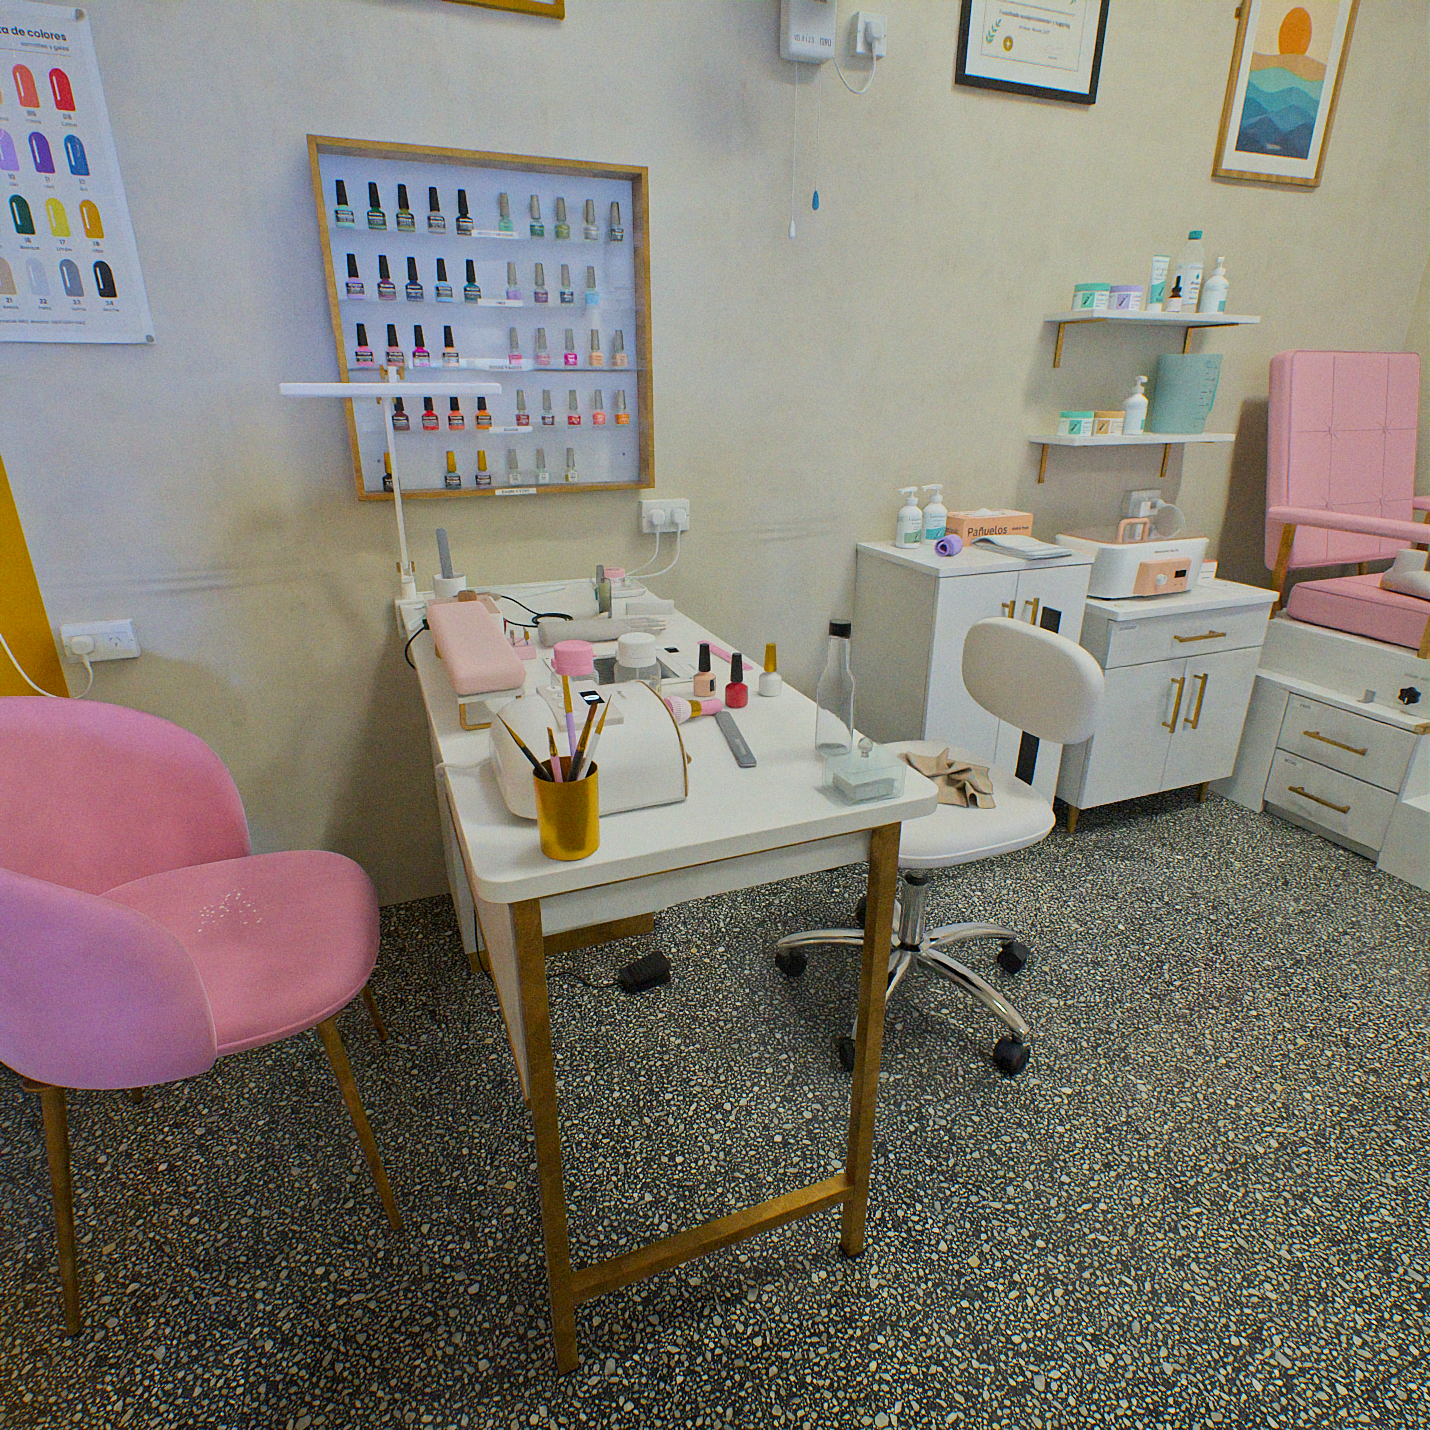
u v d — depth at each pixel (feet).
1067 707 4.958
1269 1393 3.569
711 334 6.343
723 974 6.089
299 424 5.544
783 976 6.070
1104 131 6.990
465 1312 3.873
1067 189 7.038
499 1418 3.477
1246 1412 3.502
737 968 6.152
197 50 4.762
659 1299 3.929
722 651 4.808
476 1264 4.083
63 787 4.221
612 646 4.936
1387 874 7.350
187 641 5.718
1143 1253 4.142
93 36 4.588
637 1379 3.614
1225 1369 3.655
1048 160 6.890
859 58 6.089
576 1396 3.553
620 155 5.724
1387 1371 3.649
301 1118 4.891
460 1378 3.616
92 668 5.563
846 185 6.352
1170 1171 4.573
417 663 4.630
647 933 6.541
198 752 4.596
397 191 5.312
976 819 4.842
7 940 2.973
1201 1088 5.113
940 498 7.198
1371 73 7.794
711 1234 3.714
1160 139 7.208
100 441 5.182
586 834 2.708
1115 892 7.081
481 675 3.624
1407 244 8.659
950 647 6.671
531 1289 3.971
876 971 3.521
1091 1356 3.703
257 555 5.704
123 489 5.306
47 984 3.070
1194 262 7.340
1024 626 5.260
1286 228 8.017
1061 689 4.977
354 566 5.952
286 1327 3.809
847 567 7.450
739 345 6.449
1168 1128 4.838
